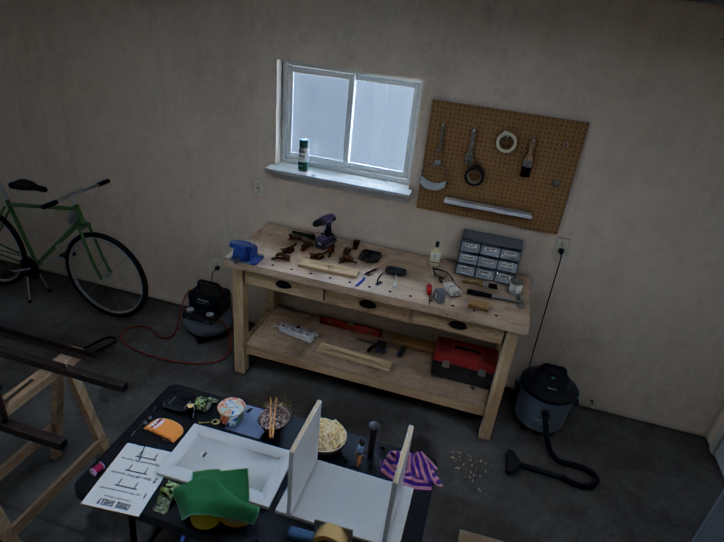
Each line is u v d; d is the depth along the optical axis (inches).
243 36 124.04
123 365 138.85
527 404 127.44
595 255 123.80
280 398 133.67
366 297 117.25
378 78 124.10
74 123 147.81
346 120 129.61
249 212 144.78
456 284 119.63
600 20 103.36
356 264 127.39
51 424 105.09
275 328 143.67
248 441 81.77
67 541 95.52
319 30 118.73
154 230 156.60
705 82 103.08
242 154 137.62
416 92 123.12
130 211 155.96
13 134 155.41
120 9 129.47
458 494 113.02
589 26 104.30
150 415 85.39
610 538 107.13
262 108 130.56
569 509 112.41
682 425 136.90
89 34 134.67
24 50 141.96
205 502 66.34
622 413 140.21
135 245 161.16
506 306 116.63
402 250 137.04
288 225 143.18
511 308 116.07
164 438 81.49
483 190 123.40
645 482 121.06
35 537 95.60
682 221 115.30
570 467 122.84
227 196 144.48
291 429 85.70
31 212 167.01
